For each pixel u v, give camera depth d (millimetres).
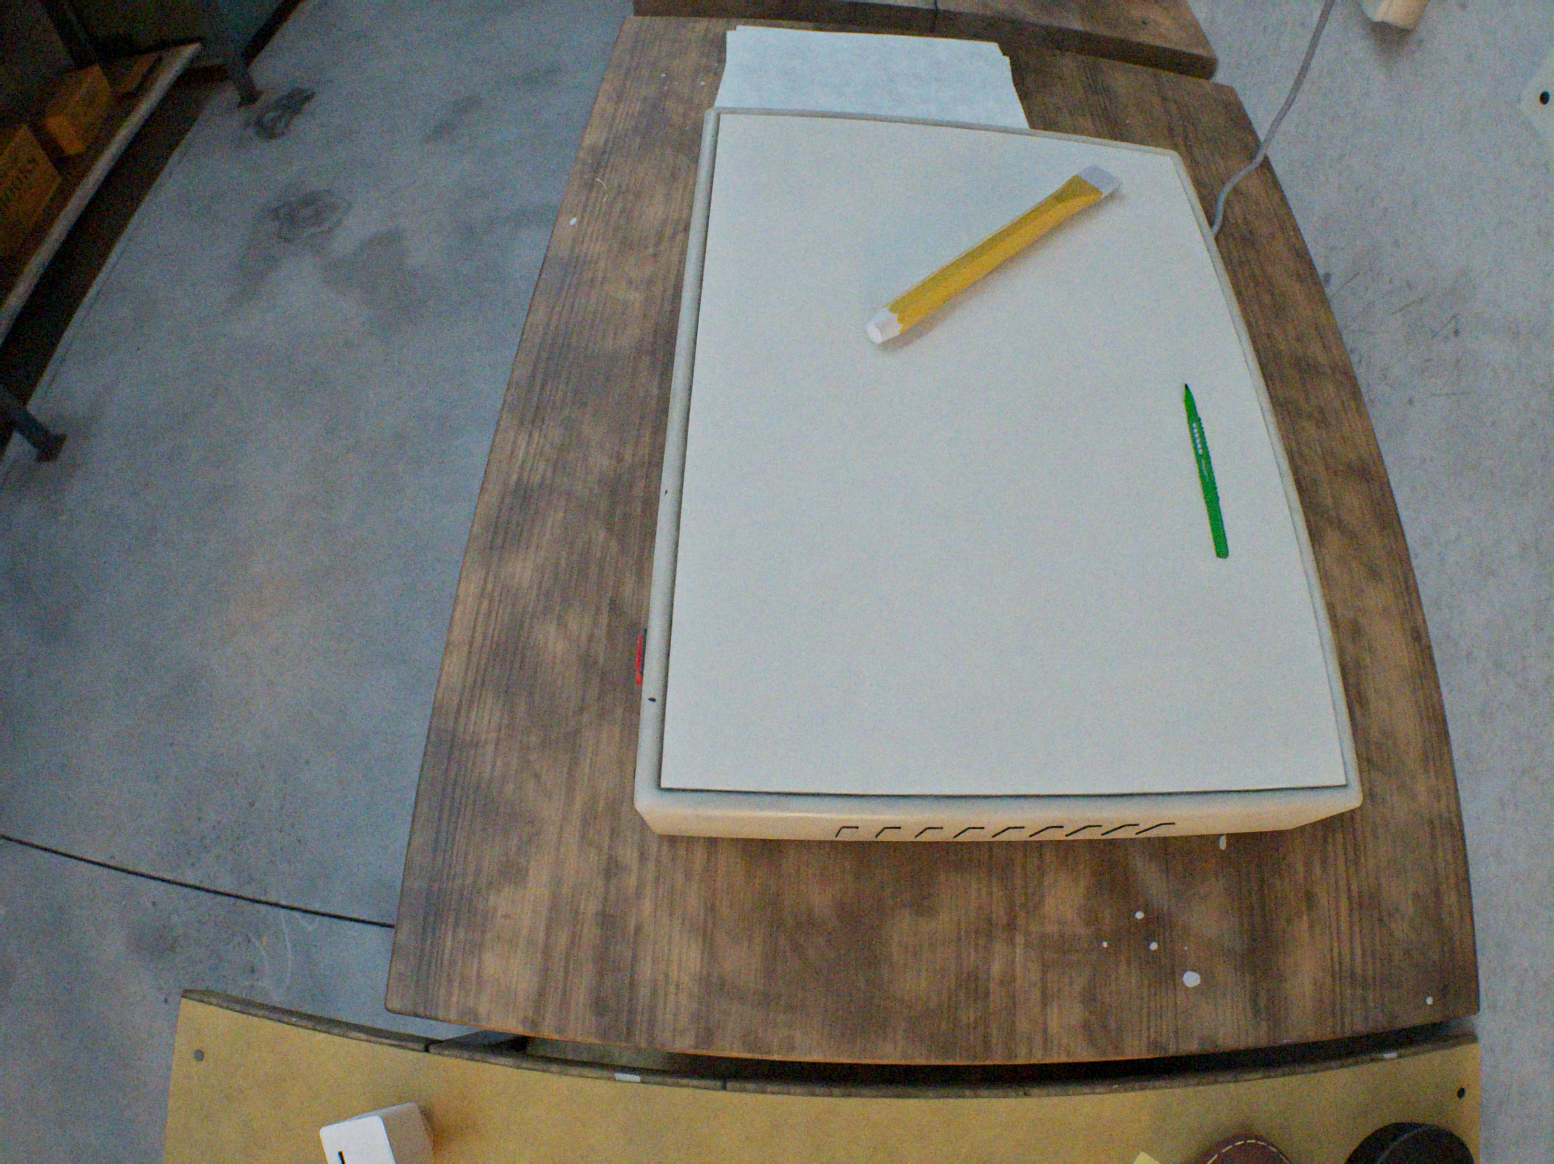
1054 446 457
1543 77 365
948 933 421
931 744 387
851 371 474
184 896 1205
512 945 412
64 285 1783
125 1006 1118
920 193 540
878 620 412
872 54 727
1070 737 389
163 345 1685
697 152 661
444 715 462
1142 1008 403
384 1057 384
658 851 435
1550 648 403
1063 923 423
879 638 408
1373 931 417
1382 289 576
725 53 728
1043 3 835
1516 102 398
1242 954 414
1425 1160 331
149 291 1760
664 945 415
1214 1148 358
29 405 1619
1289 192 705
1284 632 414
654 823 399
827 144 560
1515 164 411
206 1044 377
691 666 400
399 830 1275
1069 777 381
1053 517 438
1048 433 460
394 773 1313
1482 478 470
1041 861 437
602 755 456
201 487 1528
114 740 1307
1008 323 493
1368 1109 373
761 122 569
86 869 1207
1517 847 410
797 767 381
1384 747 464
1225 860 436
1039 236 519
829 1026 400
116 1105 1046
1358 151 589
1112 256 523
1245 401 477
